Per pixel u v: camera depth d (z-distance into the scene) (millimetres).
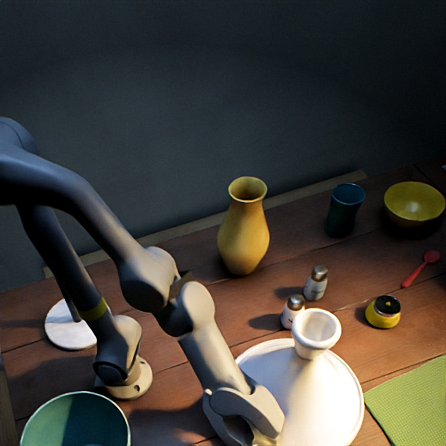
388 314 859
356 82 1312
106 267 1022
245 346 892
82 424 789
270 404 665
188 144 1296
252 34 1107
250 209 829
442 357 843
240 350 888
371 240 1000
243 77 1188
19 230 1344
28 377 896
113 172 1290
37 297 995
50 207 546
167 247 1038
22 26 942
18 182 466
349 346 873
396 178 1090
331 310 918
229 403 639
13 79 1016
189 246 1034
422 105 1462
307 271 972
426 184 991
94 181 1293
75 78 1056
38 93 1056
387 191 992
